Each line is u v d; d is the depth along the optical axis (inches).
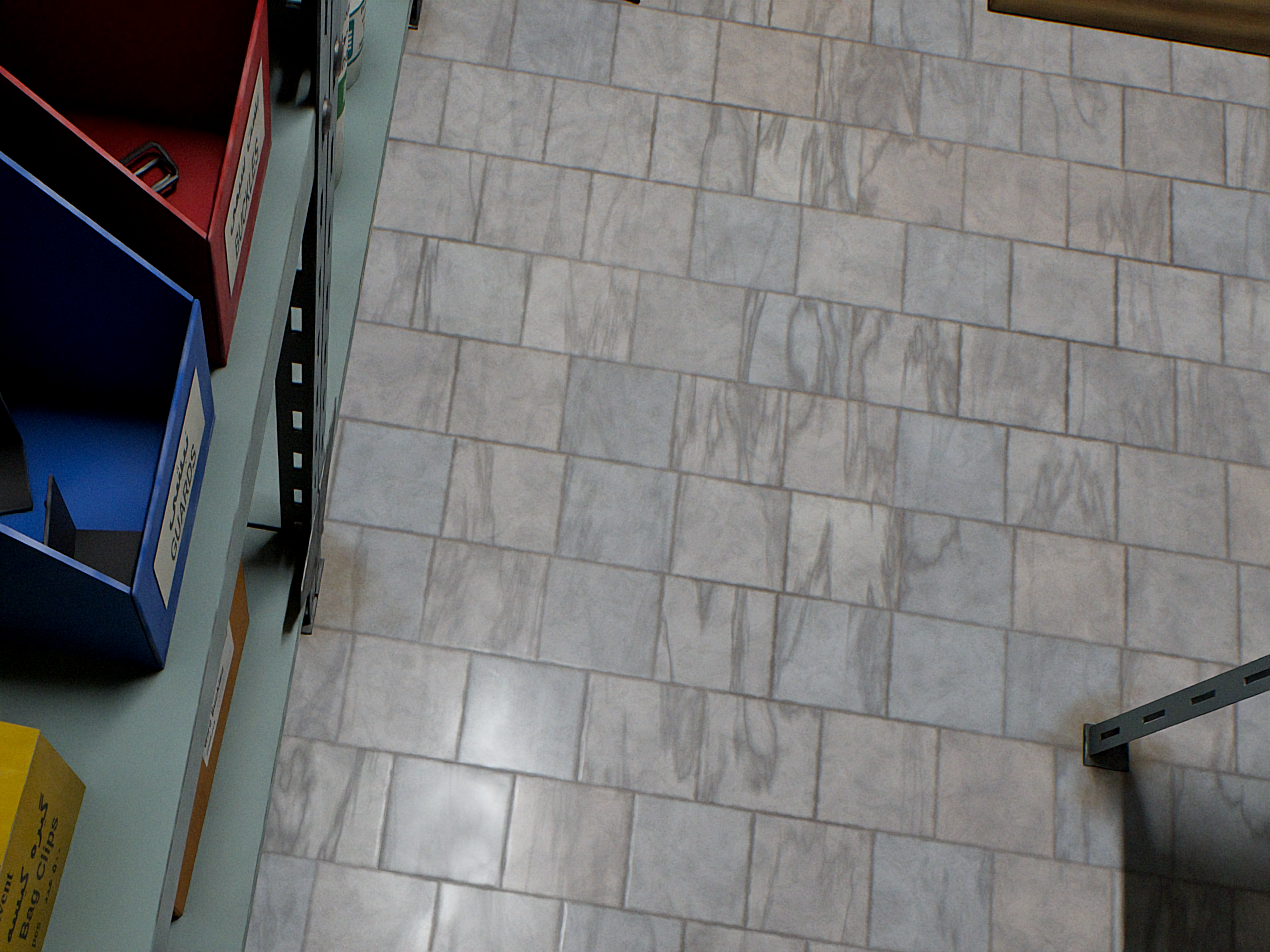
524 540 39.73
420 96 43.59
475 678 38.54
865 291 42.52
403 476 40.07
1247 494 41.32
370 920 36.60
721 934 36.98
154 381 15.30
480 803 37.60
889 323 42.26
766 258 42.65
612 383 41.22
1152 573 40.47
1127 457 41.45
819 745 38.54
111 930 14.46
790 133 43.92
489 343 41.37
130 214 13.47
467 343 41.33
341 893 36.75
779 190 43.33
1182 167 44.34
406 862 37.06
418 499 39.90
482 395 40.90
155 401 15.79
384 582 39.16
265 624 33.58
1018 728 38.97
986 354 42.14
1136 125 44.69
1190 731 39.22
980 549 40.39
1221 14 44.29
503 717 38.28
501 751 38.02
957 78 44.82
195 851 31.57
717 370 41.52
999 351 42.19
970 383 41.84
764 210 43.11
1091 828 38.30
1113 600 40.17
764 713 38.71
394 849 37.14
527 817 37.56
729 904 37.21
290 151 17.10
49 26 15.58
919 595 39.90
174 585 14.95
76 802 14.52
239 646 32.36
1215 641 39.99
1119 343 42.48
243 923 31.64
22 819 12.30
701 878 37.36
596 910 36.98
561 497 40.15
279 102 17.28
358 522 39.61
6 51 16.10
